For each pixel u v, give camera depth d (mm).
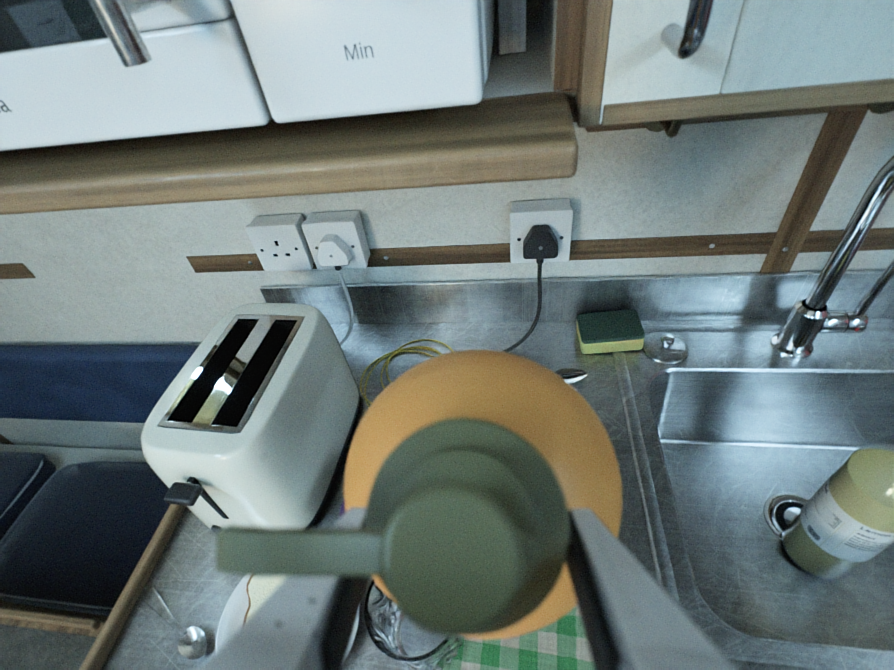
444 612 58
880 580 621
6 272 924
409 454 86
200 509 546
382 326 866
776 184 614
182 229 795
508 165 225
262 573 64
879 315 720
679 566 510
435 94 224
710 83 237
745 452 774
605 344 730
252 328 637
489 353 134
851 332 656
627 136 596
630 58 234
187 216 774
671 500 562
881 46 218
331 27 210
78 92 247
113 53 230
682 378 712
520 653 473
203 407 518
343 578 78
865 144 567
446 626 57
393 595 59
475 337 813
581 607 76
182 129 254
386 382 765
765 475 742
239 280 861
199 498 524
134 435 1343
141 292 918
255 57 223
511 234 672
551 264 748
